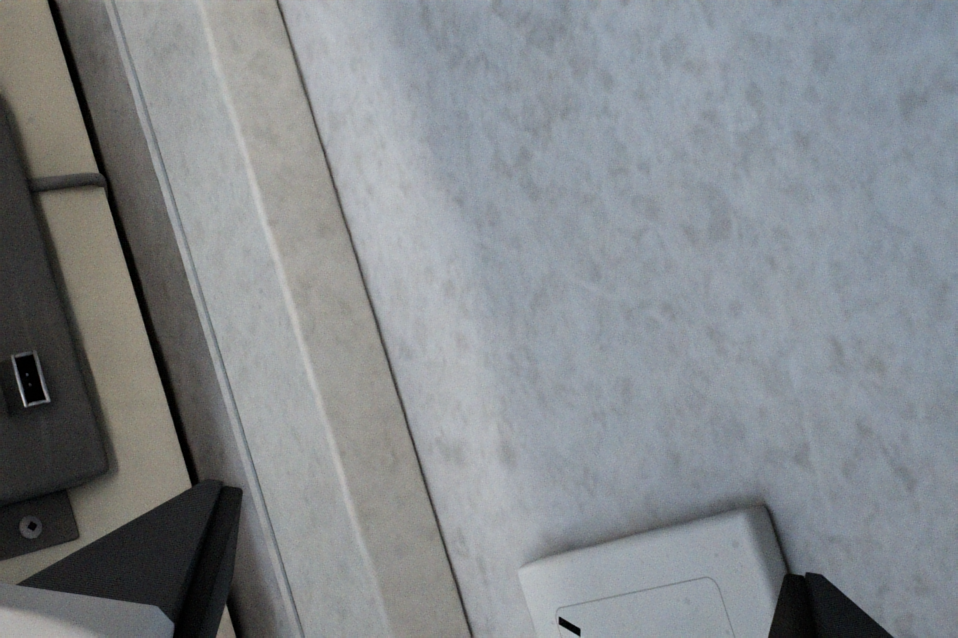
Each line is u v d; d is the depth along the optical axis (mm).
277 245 496
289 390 502
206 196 517
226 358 525
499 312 465
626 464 438
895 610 381
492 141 455
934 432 364
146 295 612
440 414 494
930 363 361
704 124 397
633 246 422
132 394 573
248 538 589
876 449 376
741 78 386
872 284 369
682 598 418
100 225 581
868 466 379
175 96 520
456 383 485
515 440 470
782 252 386
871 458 378
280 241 497
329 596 505
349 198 508
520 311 459
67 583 155
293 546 516
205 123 510
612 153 421
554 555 458
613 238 427
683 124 402
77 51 618
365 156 498
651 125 410
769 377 396
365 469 494
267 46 510
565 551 463
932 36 347
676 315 415
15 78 577
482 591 494
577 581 446
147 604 154
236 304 515
